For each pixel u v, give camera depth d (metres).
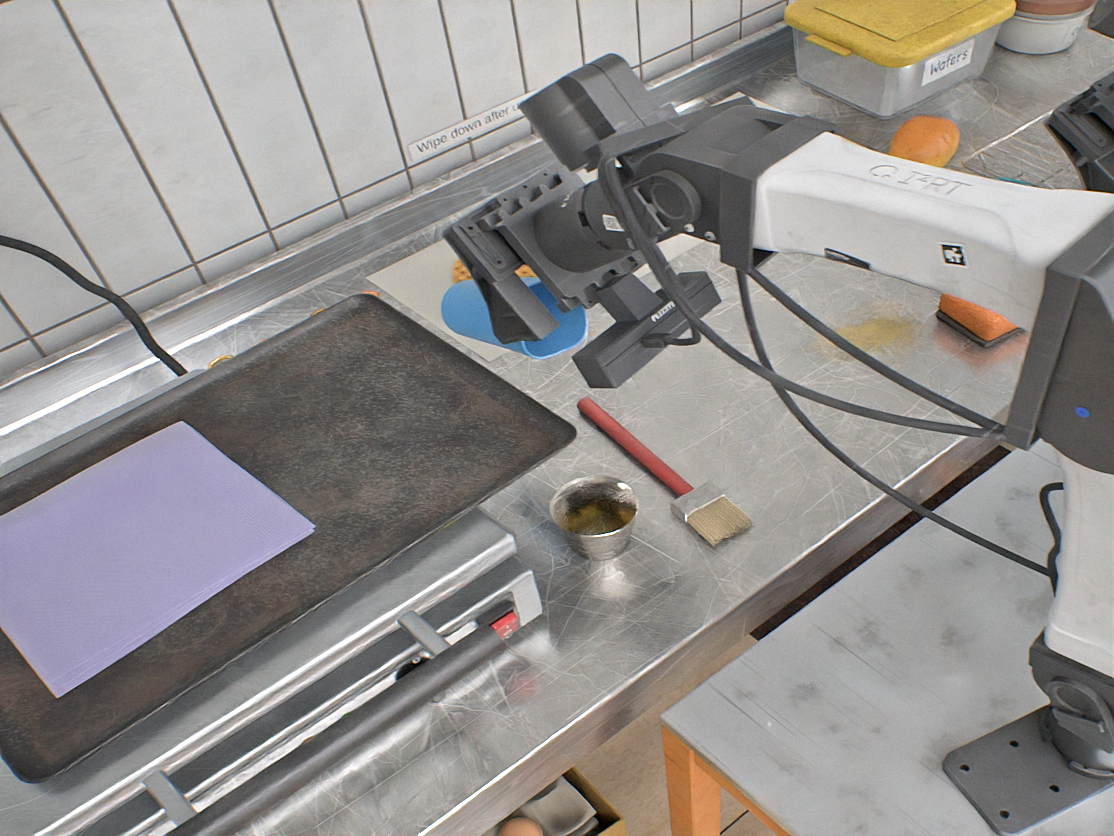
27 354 1.005
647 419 0.995
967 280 0.529
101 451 0.808
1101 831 0.744
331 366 0.861
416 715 0.805
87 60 0.879
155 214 1.001
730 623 0.877
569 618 0.856
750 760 0.786
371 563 0.733
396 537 0.747
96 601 0.714
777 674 0.832
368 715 0.666
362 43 1.029
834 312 1.083
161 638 0.699
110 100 0.911
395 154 1.134
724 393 1.014
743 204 0.579
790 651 0.844
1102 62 1.380
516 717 0.801
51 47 0.854
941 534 0.914
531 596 0.815
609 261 0.732
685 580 0.877
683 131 0.627
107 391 1.040
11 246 0.913
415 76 1.090
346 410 0.829
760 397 1.009
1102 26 0.707
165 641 0.698
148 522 0.757
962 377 1.018
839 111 1.323
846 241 0.566
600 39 1.218
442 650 0.700
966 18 1.263
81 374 1.025
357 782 0.771
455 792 0.764
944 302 1.052
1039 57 1.392
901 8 1.278
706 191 0.596
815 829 0.751
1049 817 0.746
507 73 1.163
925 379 1.018
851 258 0.572
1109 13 0.695
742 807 1.609
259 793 0.636
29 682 0.681
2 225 0.916
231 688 0.678
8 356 0.994
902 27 1.249
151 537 0.749
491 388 0.837
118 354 1.037
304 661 0.690
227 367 0.856
